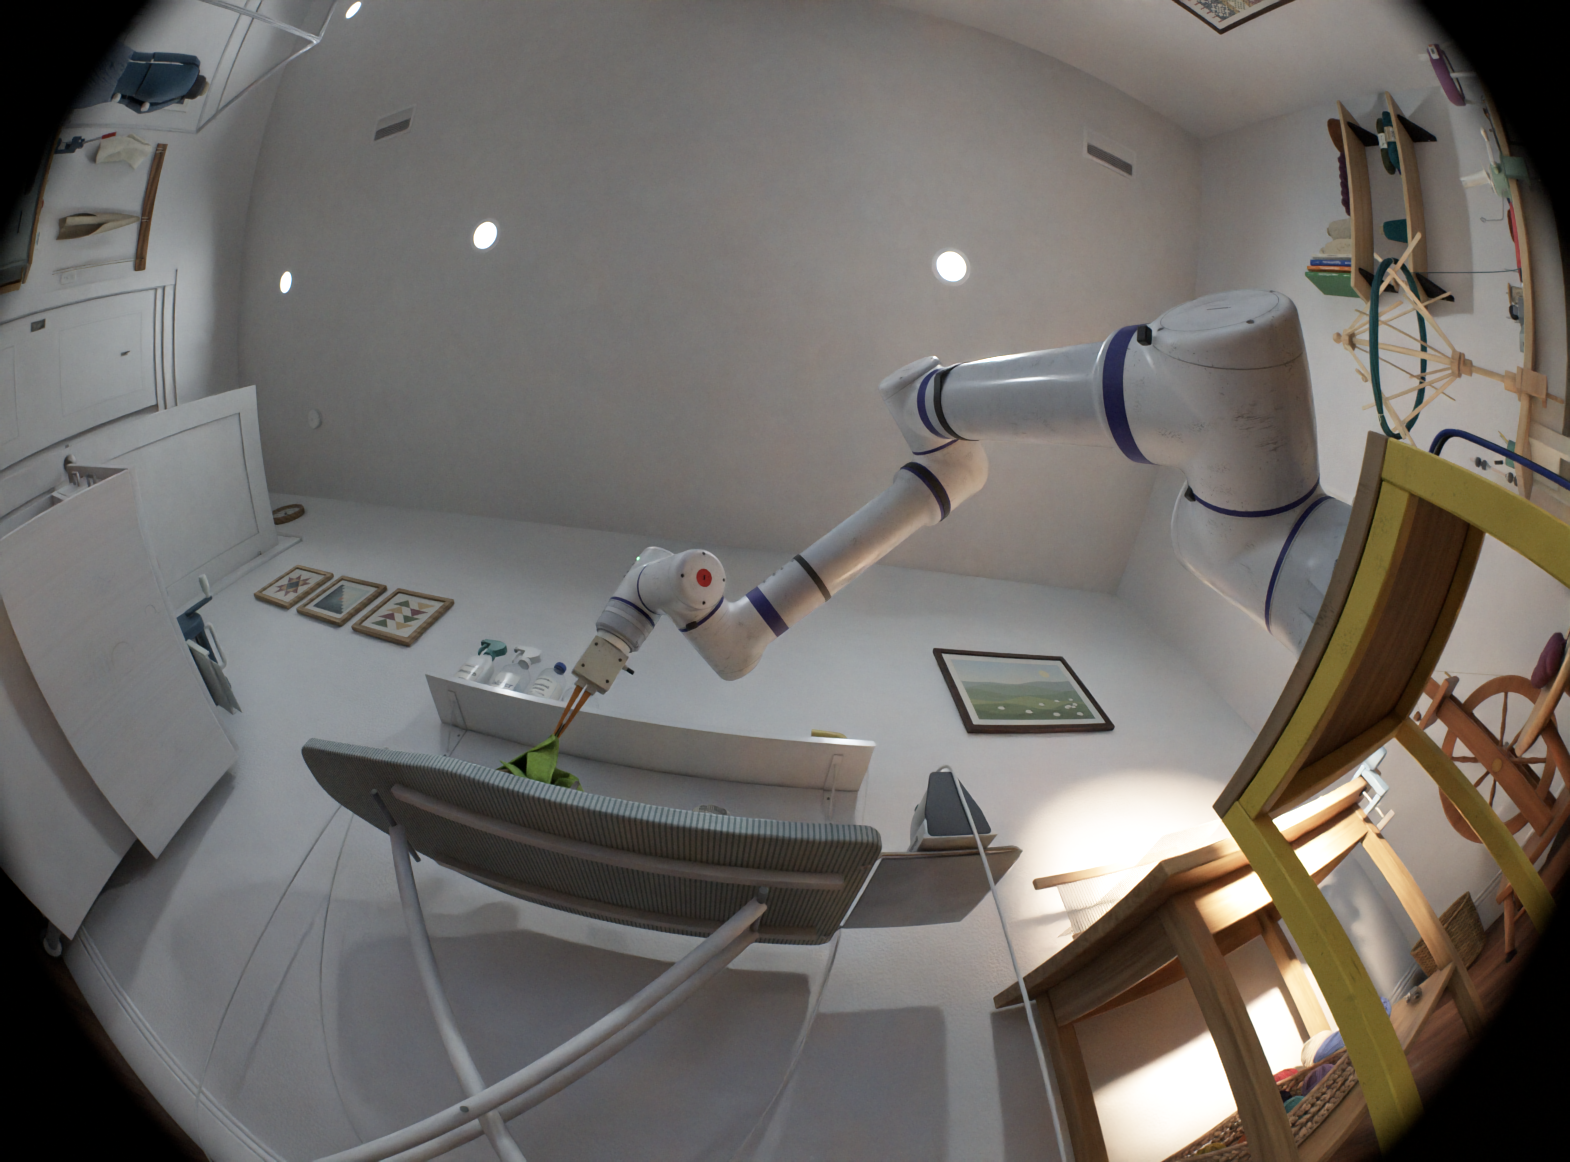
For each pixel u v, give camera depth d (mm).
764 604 832
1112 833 958
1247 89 714
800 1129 375
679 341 1976
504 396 2049
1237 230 1314
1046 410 509
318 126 1158
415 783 511
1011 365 564
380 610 1371
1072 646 1876
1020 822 1015
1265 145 901
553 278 1825
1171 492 2071
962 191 1661
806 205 1721
